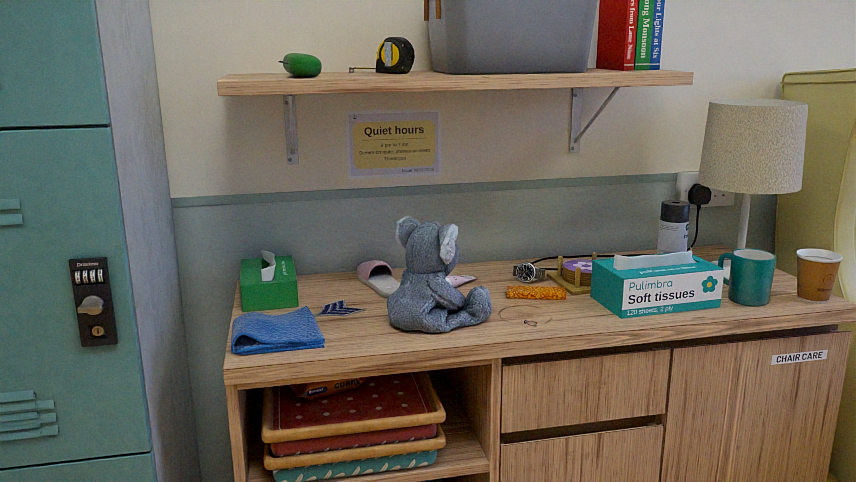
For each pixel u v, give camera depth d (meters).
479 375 1.321
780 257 1.727
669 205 1.458
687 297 1.328
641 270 1.327
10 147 0.962
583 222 1.672
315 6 1.423
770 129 1.351
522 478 1.309
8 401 1.048
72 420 1.080
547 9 1.272
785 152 1.362
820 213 1.574
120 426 1.099
